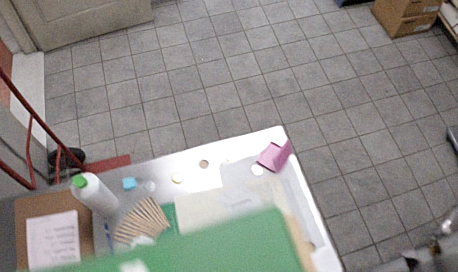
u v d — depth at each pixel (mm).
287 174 956
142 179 935
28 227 871
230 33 2394
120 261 308
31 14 1986
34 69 2234
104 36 2368
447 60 2325
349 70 2257
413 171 1932
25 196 915
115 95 2143
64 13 2108
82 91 2154
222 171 957
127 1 2211
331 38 2384
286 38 2378
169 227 882
